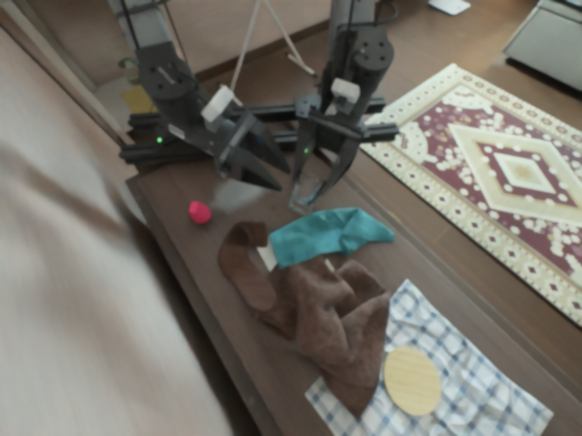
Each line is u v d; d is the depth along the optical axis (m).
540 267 1.026
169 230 0.523
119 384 0.249
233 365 0.416
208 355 0.513
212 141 0.333
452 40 1.911
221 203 0.557
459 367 0.408
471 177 1.255
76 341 0.235
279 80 1.637
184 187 0.577
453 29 1.994
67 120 0.663
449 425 0.371
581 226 1.126
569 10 1.387
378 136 0.627
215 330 0.441
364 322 0.382
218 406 0.411
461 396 0.389
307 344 0.367
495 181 1.245
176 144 0.582
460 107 1.519
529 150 1.351
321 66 1.721
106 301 0.316
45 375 0.189
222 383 0.487
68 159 0.499
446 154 1.329
